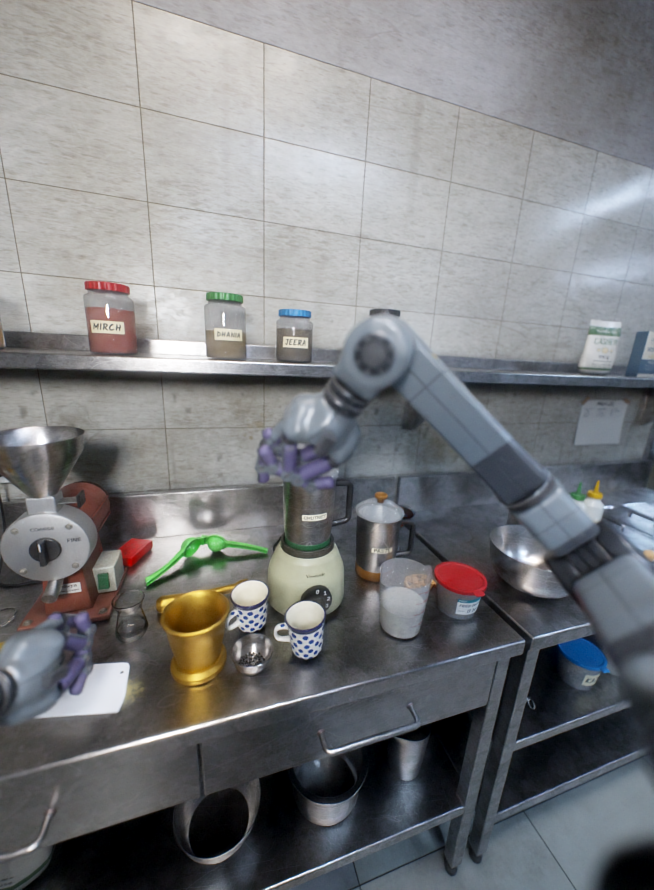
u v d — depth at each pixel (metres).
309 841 0.864
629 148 1.312
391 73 1.007
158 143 0.891
